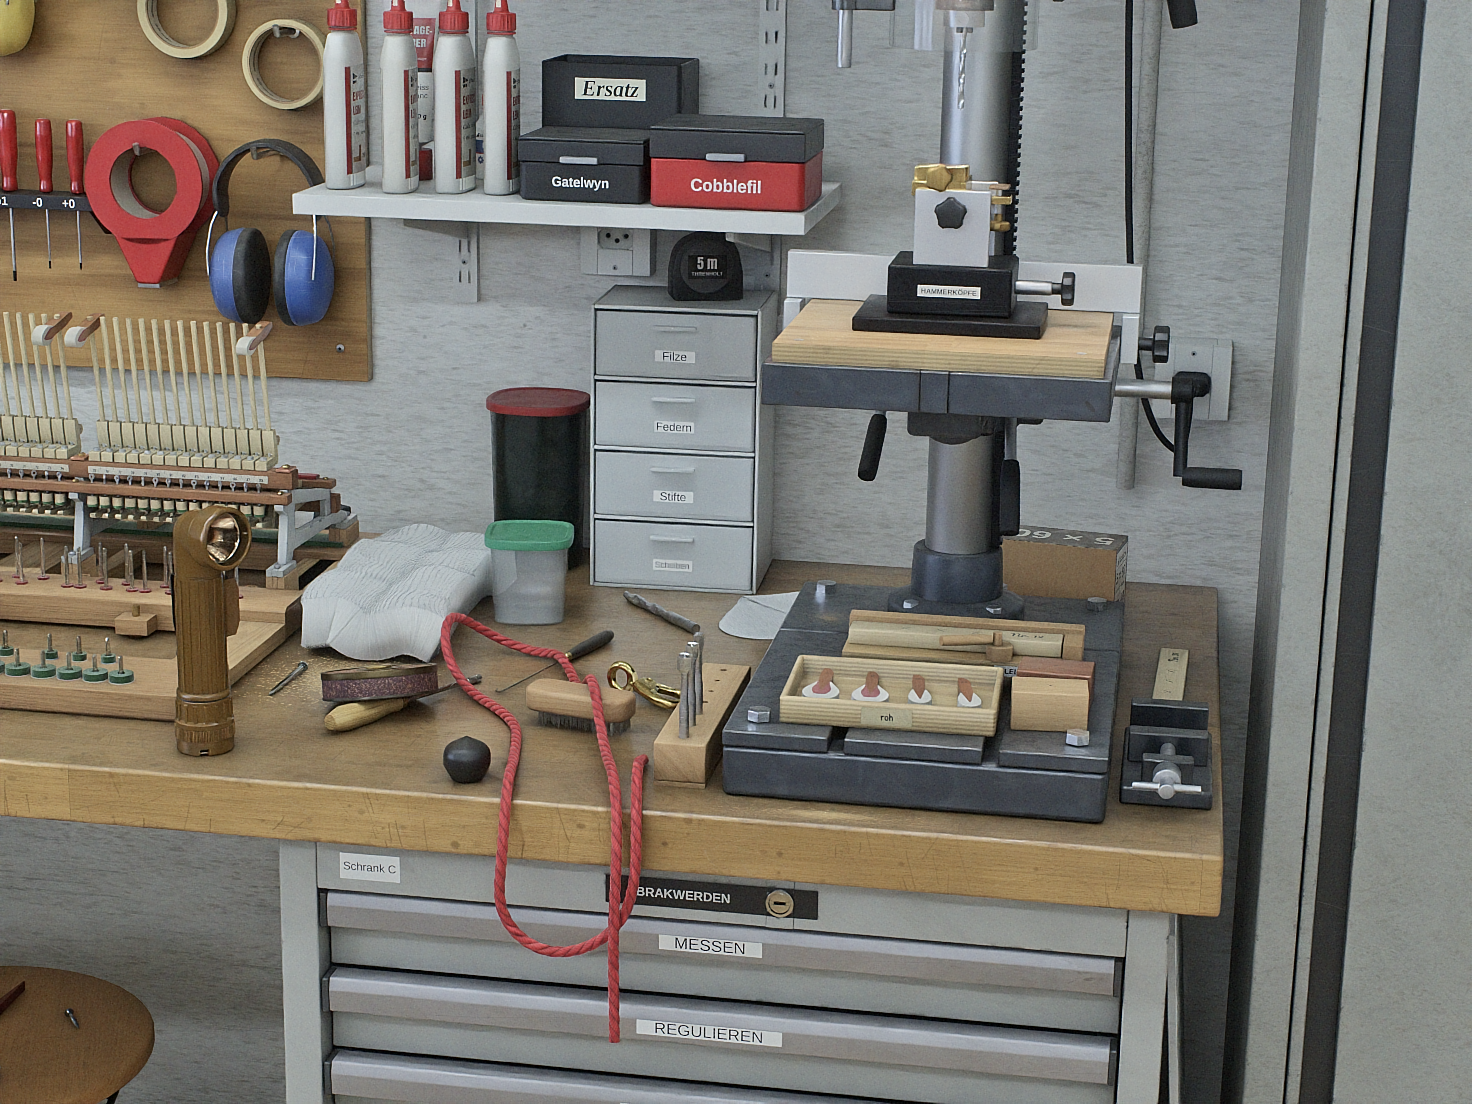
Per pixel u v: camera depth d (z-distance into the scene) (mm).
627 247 2640
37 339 2421
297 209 2433
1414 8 2027
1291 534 2125
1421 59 2019
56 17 2687
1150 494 2635
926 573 2289
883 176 2599
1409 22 2030
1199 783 2026
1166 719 2134
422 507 2776
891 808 2004
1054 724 2017
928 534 2298
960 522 2275
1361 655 2165
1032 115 2558
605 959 2080
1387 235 2075
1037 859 1944
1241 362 2584
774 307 2607
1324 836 2211
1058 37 2535
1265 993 2231
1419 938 2201
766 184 2359
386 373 2744
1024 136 2565
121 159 2676
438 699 2243
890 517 2688
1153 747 2065
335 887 2079
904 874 1966
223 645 2083
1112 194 2564
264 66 2661
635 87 2493
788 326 2070
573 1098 2090
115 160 2654
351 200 2421
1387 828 2181
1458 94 2020
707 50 2598
